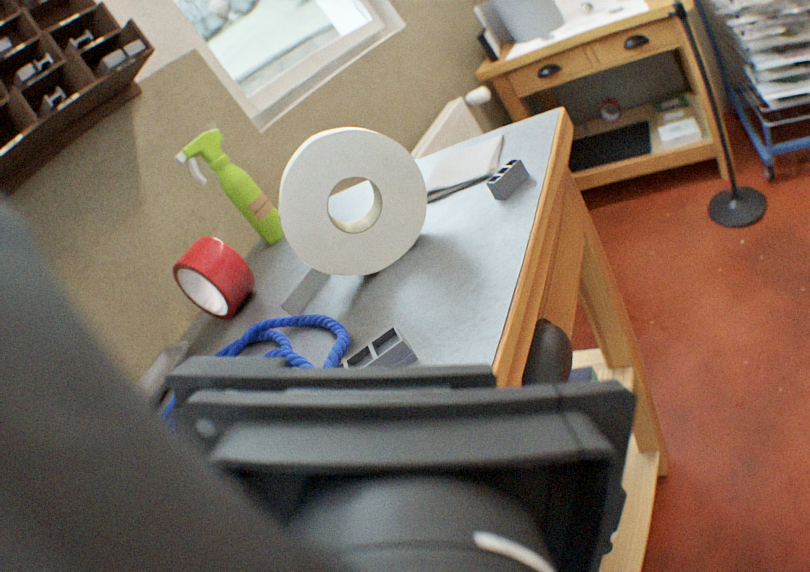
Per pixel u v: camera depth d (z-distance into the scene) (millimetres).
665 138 1564
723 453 869
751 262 1187
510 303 316
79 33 587
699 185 1589
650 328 1288
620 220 1741
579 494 98
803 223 1123
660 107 1757
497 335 299
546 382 357
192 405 98
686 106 1658
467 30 1851
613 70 1955
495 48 1638
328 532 69
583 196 2019
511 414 98
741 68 1617
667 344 1207
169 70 750
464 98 1511
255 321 555
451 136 1351
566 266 487
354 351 381
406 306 388
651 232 1582
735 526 722
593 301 655
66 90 550
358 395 103
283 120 965
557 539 105
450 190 508
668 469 939
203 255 568
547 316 421
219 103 837
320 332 439
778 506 679
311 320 447
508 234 381
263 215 742
